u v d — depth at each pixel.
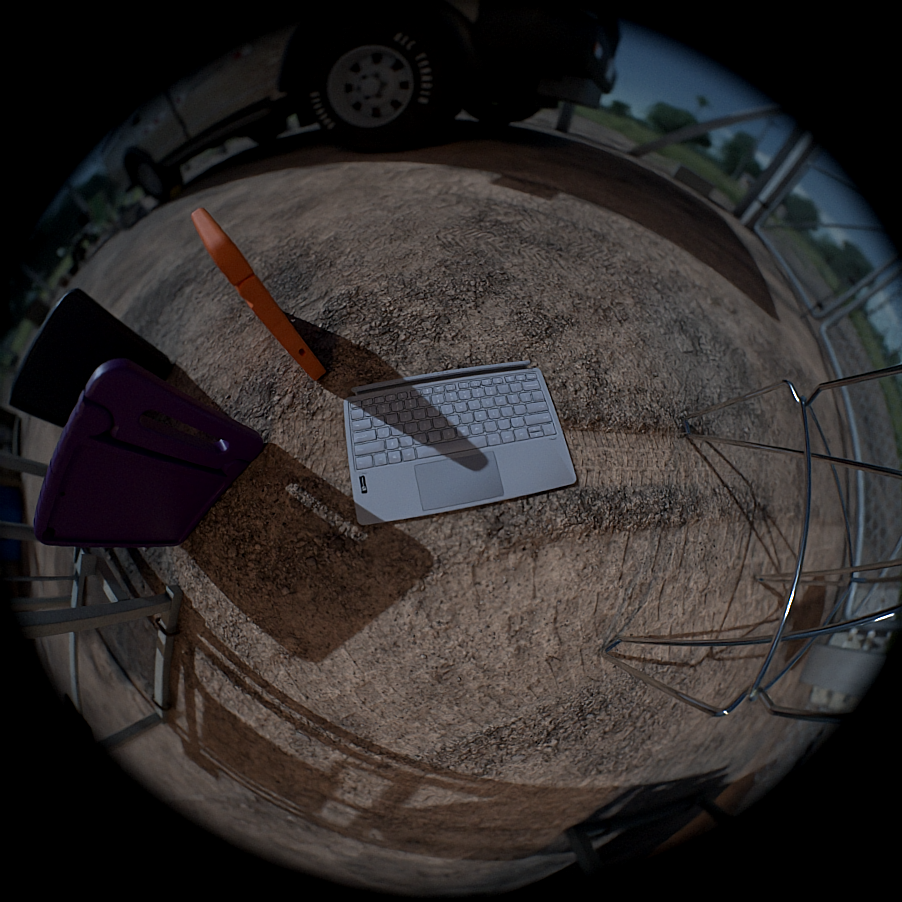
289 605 0.288
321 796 0.156
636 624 0.297
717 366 0.440
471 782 0.202
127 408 0.126
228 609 0.274
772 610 0.286
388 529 0.327
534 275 0.465
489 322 0.421
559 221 0.548
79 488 0.099
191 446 0.221
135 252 0.609
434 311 0.423
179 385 0.370
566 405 0.386
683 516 0.345
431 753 0.225
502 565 0.321
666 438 0.381
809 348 0.577
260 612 0.280
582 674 0.275
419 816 0.157
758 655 0.255
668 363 0.426
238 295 0.435
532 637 0.293
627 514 0.344
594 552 0.328
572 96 0.419
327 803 0.149
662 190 0.868
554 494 0.349
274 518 0.321
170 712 0.163
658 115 9.163
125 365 0.110
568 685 0.270
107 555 0.251
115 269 0.584
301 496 0.332
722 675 0.252
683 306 0.487
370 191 0.576
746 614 0.290
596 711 0.253
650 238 0.583
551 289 0.456
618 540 0.333
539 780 0.201
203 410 0.212
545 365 0.403
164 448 0.187
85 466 0.102
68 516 0.087
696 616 0.296
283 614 0.283
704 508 0.350
